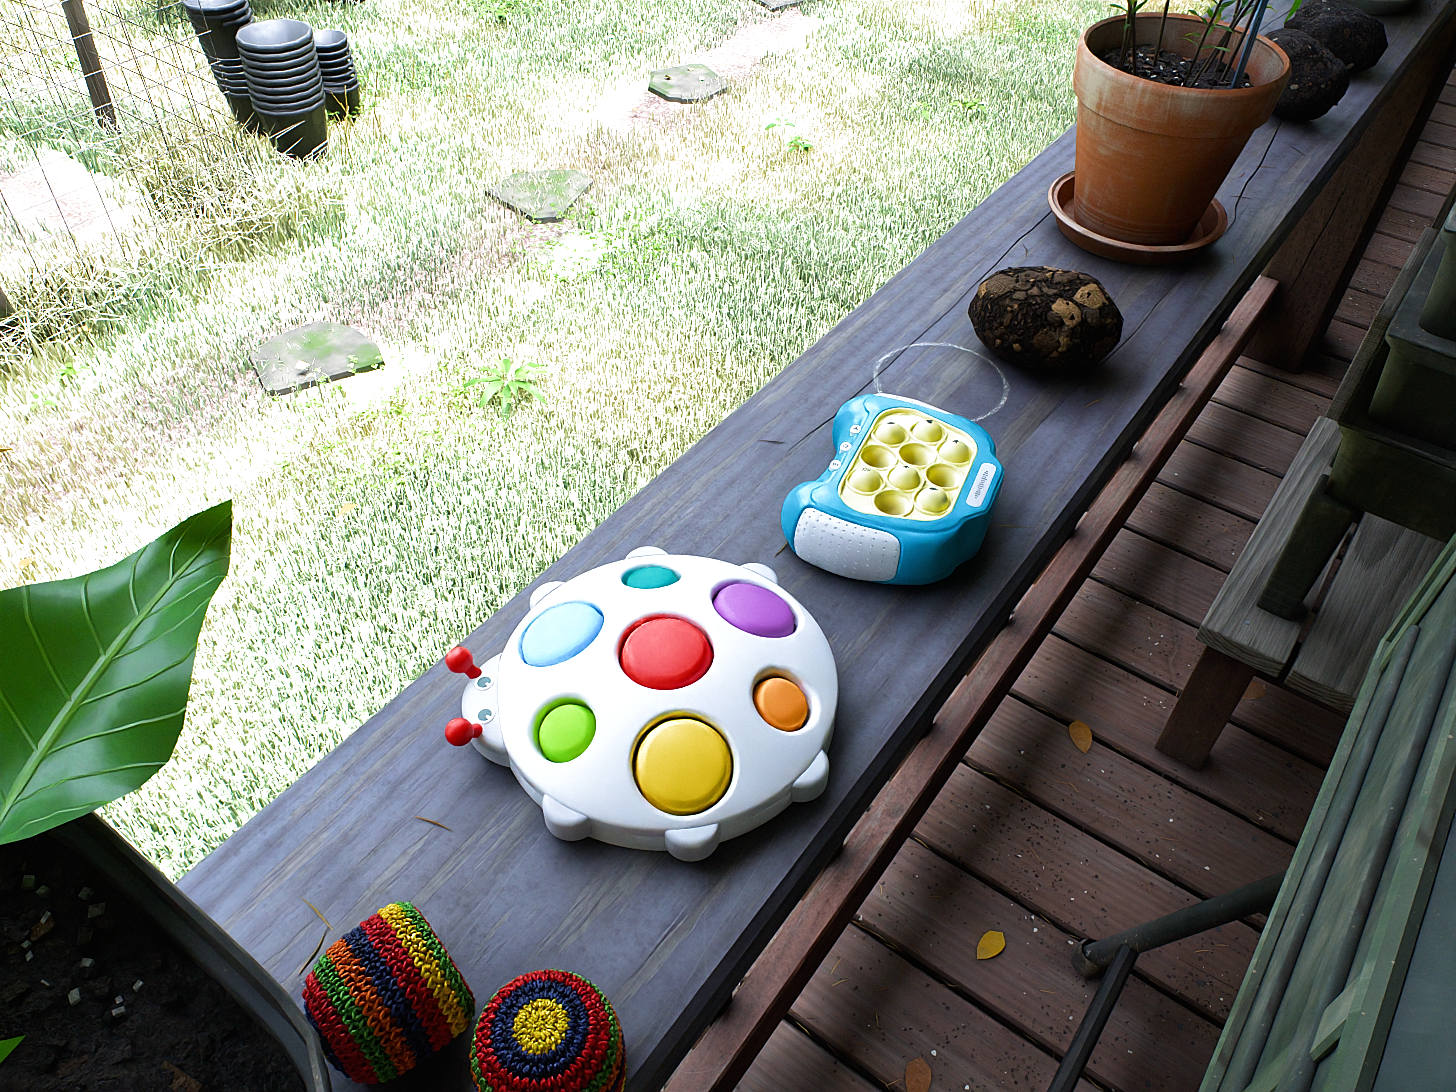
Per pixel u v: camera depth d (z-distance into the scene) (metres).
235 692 2.665
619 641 0.564
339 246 4.143
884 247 4.149
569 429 3.372
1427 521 1.171
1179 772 1.506
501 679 0.570
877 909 1.358
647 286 3.956
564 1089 0.404
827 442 0.744
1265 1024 0.511
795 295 3.947
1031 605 1.484
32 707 0.295
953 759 1.355
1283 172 1.034
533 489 3.189
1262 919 1.357
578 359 3.647
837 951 1.320
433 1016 0.428
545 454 3.307
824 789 0.545
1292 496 1.504
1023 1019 1.266
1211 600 1.732
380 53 5.448
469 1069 0.455
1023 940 1.333
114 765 0.290
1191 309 0.866
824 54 5.529
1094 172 0.889
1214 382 1.895
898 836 1.272
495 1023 0.415
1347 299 2.354
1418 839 0.408
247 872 0.516
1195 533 1.838
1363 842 0.525
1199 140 0.826
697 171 4.609
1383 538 1.449
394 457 3.198
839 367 0.805
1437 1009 0.356
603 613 0.583
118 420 3.351
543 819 0.538
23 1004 0.327
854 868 1.206
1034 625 1.459
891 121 4.968
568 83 5.228
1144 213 0.885
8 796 0.287
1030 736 1.544
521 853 0.525
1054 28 5.710
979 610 0.639
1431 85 1.757
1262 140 1.081
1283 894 0.630
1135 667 1.634
